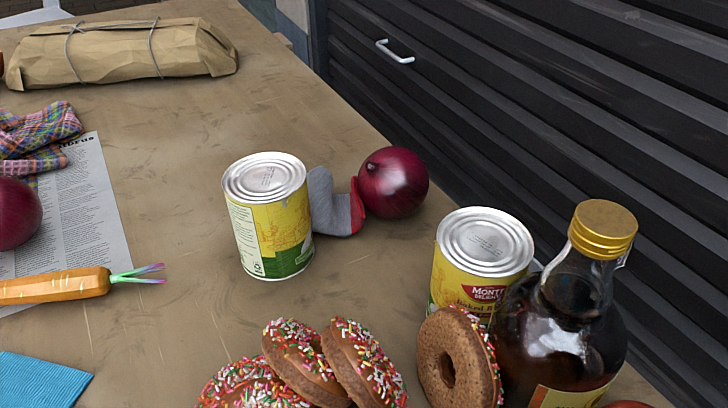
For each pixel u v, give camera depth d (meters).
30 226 0.490
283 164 0.452
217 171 0.608
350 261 0.493
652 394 0.384
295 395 0.328
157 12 1.031
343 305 0.452
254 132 0.675
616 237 0.252
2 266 0.490
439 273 0.379
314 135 0.669
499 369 0.326
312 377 0.323
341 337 0.333
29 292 0.436
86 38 0.746
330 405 0.330
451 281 0.367
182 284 0.472
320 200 0.507
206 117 0.707
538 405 0.320
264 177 0.438
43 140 0.620
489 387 0.323
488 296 0.360
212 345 0.420
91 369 0.404
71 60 0.743
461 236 0.380
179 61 0.760
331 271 0.483
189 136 0.669
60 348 0.419
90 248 0.509
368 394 0.318
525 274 0.366
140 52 0.748
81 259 0.497
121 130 0.682
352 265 0.489
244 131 0.678
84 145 0.653
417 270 0.483
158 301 0.456
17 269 0.487
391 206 0.498
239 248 0.466
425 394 0.386
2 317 0.444
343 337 0.332
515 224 0.389
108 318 0.442
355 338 0.335
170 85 0.782
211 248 0.508
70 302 0.456
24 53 0.726
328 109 0.721
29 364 0.404
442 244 0.372
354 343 0.331
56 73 0.749
